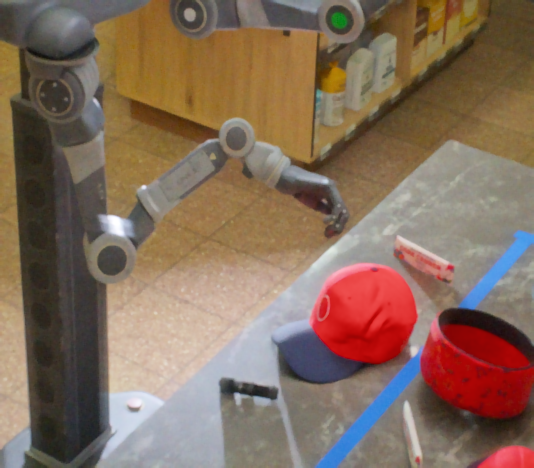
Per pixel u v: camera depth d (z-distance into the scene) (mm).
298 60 4393
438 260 2653
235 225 4364
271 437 2262
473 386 2251
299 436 2267
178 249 4233
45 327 2839
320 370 2394
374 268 2432
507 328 2401
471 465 2200
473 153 3112
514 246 2787
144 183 4563
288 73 4435
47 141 2625
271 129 4562
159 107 4812
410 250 2695
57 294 2778
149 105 4877
